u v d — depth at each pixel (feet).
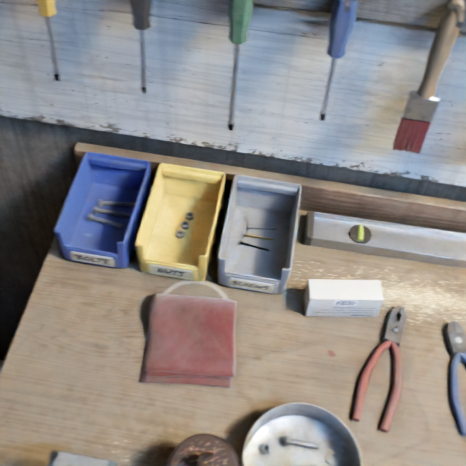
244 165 3.620
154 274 3.420
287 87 3.090
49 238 4.474
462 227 3.620
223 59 3.024
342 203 3.624
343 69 2.961
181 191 3.694
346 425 2.986
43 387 3.020
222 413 2.990
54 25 3.027
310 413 2.946
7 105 3.477
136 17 2.716
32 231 4.441
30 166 3.917
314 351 3.201
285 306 3.345
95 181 3.744
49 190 4.066
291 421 2.971
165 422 2.951
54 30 3.049
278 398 3.047
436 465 2.897
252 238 3.576
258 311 3.319
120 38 3.024
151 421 2.950
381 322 3.317
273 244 3.559
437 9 2.593
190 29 2.926
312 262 3.517
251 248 3.536
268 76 3.058
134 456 2.853
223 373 3.076
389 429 2.985
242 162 3.604
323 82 3.035
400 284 3.458
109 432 2.911
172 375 3.067
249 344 3.206
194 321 3.198
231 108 3.000
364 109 3.119
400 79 2.954
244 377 3.101
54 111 3.456
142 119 3.399
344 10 2.436
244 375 3.107
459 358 3.181
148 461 2.844
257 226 3.627
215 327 3.179
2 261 4.801
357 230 3.596
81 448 2.863
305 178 3.588
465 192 3.511
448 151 3.238
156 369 3.079
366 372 3.105
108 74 3.202
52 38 2.887
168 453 2.869
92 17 2.959
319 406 3.033
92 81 3.253
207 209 3.681
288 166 3.571
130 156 3.619
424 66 2.882
